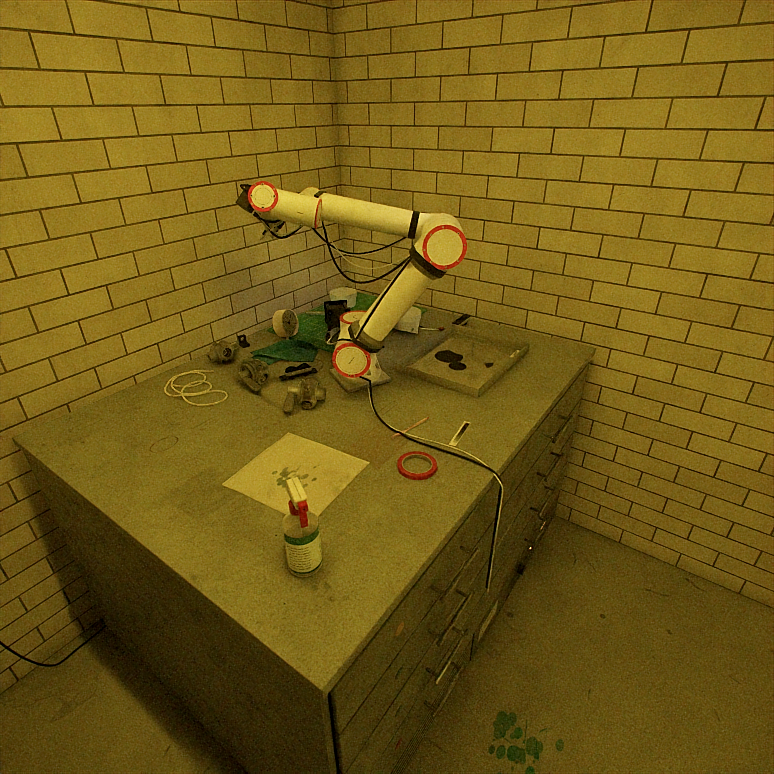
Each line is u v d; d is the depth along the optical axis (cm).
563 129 170.5
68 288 151.7
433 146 200.9
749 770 149.3
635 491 211.3
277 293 222.9
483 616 165.7
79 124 141.5
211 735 159.5
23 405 150.9
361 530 109.6
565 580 209.4
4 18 122.1
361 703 96.8
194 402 158.1
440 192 207.5
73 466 130.5
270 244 211.4
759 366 165.1
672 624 191.2
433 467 126.4
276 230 150.5
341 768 99.7
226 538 108.1
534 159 180.1
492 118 182.9
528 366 176.8
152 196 164.5
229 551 104.9
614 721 161.5
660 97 151.2
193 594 103.2
